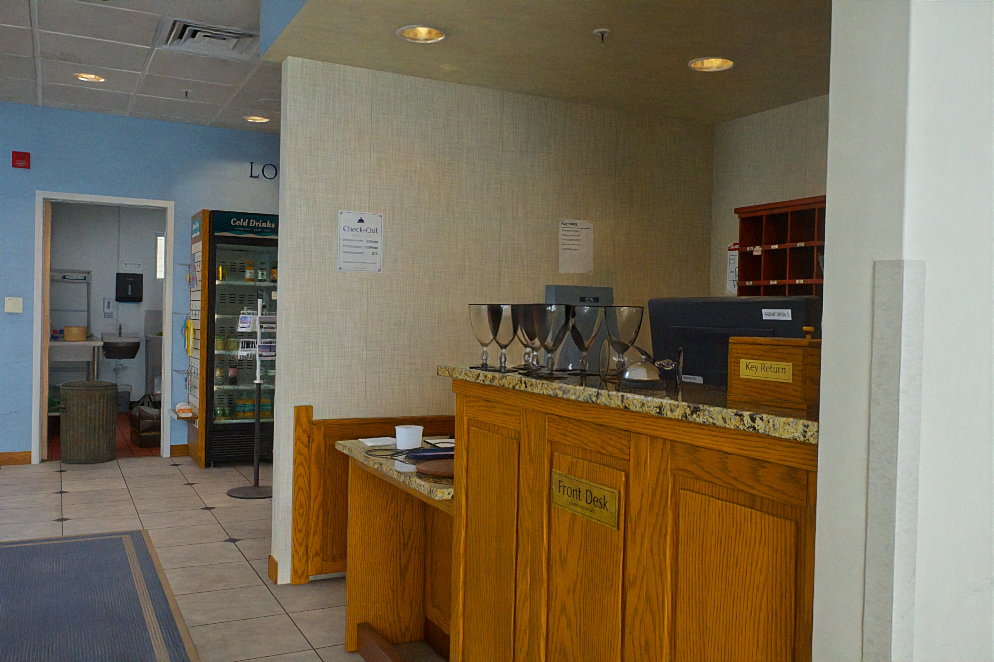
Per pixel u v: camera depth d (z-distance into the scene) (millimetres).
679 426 1425
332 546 3820
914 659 1037
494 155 4227
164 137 6901
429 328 4092
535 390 1782
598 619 1658
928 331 1033
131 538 4486
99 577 3826
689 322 1922
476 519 2142
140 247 10173
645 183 4655
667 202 4728
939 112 1032
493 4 3071
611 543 1623
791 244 3999
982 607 1096
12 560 4049
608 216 4549
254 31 4642
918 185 1018
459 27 3324
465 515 2214
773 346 1330
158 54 5086
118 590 3656
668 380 1847
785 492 1234
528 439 1904
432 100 4068
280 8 3459
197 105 6338
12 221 6426
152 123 6857
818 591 1115
